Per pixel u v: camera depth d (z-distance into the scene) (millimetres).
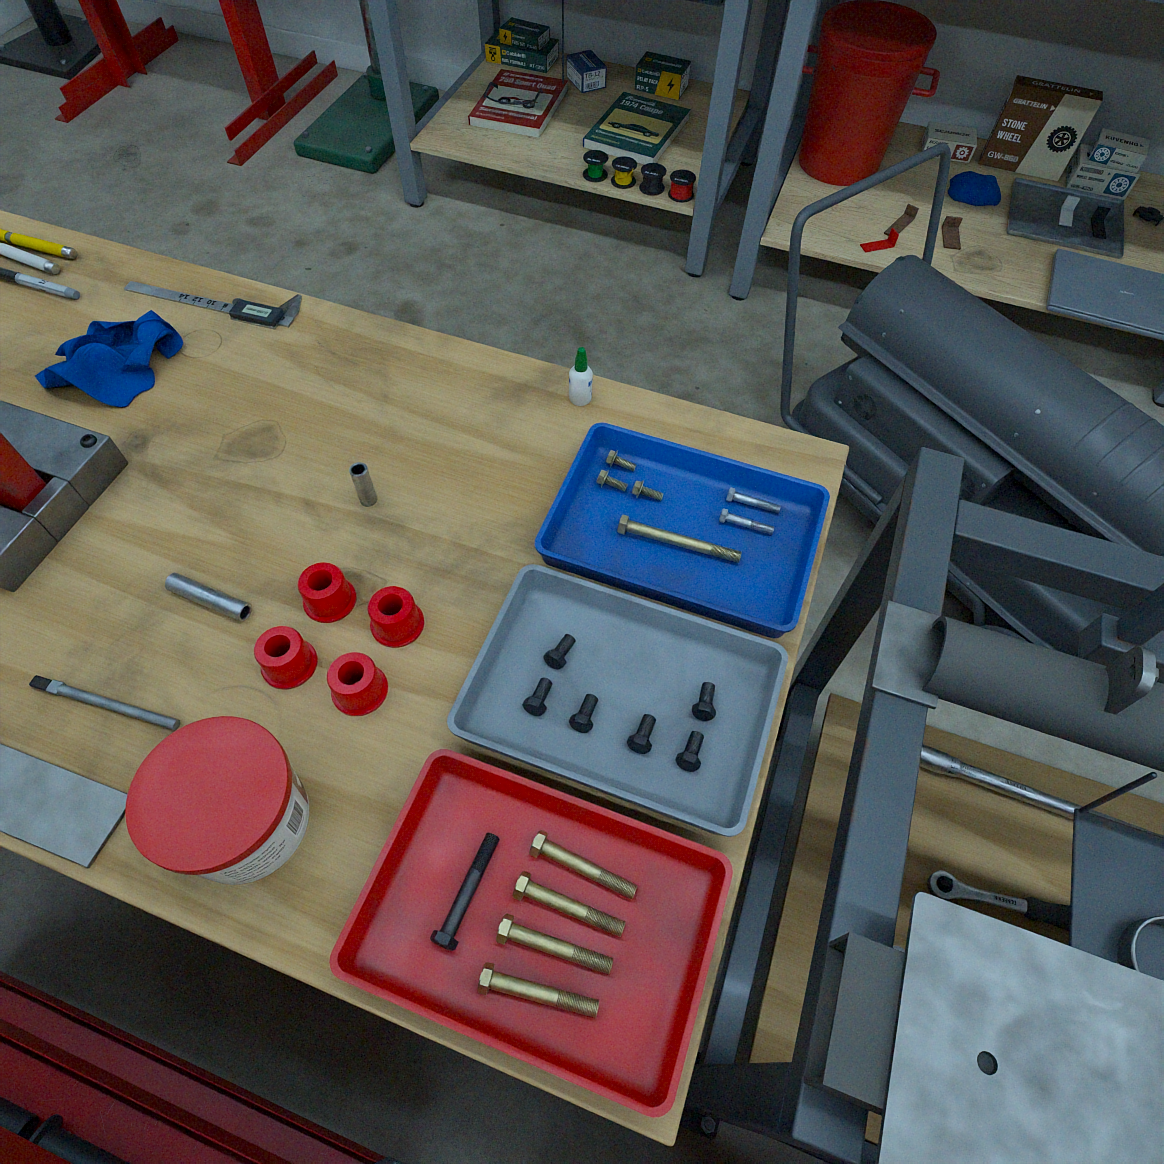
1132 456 1255
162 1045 1212
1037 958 562
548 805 667
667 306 2139
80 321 992
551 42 2394
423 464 878
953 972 556
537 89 2292
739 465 840
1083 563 818
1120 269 1902
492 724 714
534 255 2246
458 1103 1179
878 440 1541
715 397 1961
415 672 744
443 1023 561
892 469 1514
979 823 1203
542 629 767
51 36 2745
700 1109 932
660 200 2059
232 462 875
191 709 720
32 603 776
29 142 2504
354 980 575
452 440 897
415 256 2234
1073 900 760
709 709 704
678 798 682
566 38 2443
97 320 993
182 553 810
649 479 868
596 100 2316
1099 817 802
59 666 741
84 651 750
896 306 1458
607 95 2331
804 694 1324
